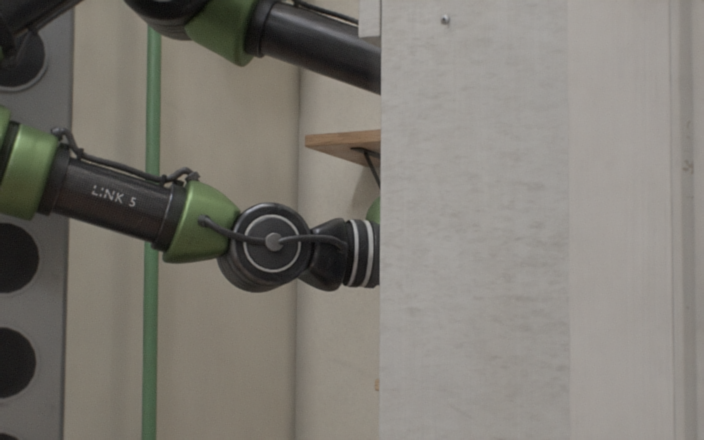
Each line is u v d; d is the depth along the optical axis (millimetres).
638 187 1026
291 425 3513
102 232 2995
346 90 3561
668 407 1004
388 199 1370
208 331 3268
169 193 1630
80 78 2961
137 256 3081
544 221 1316
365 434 3463
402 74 1377
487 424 1317
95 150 2989
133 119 3090
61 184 1599
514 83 1337
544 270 1312
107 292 2999
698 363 1007
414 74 1372
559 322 1303
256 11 2072
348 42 2059
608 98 1041
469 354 1329
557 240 1310
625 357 1019
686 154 1019
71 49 1742
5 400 1690
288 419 3504
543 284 1311
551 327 1305
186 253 1620
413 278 1354
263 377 3431
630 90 1035
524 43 1338
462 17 1361
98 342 2970
